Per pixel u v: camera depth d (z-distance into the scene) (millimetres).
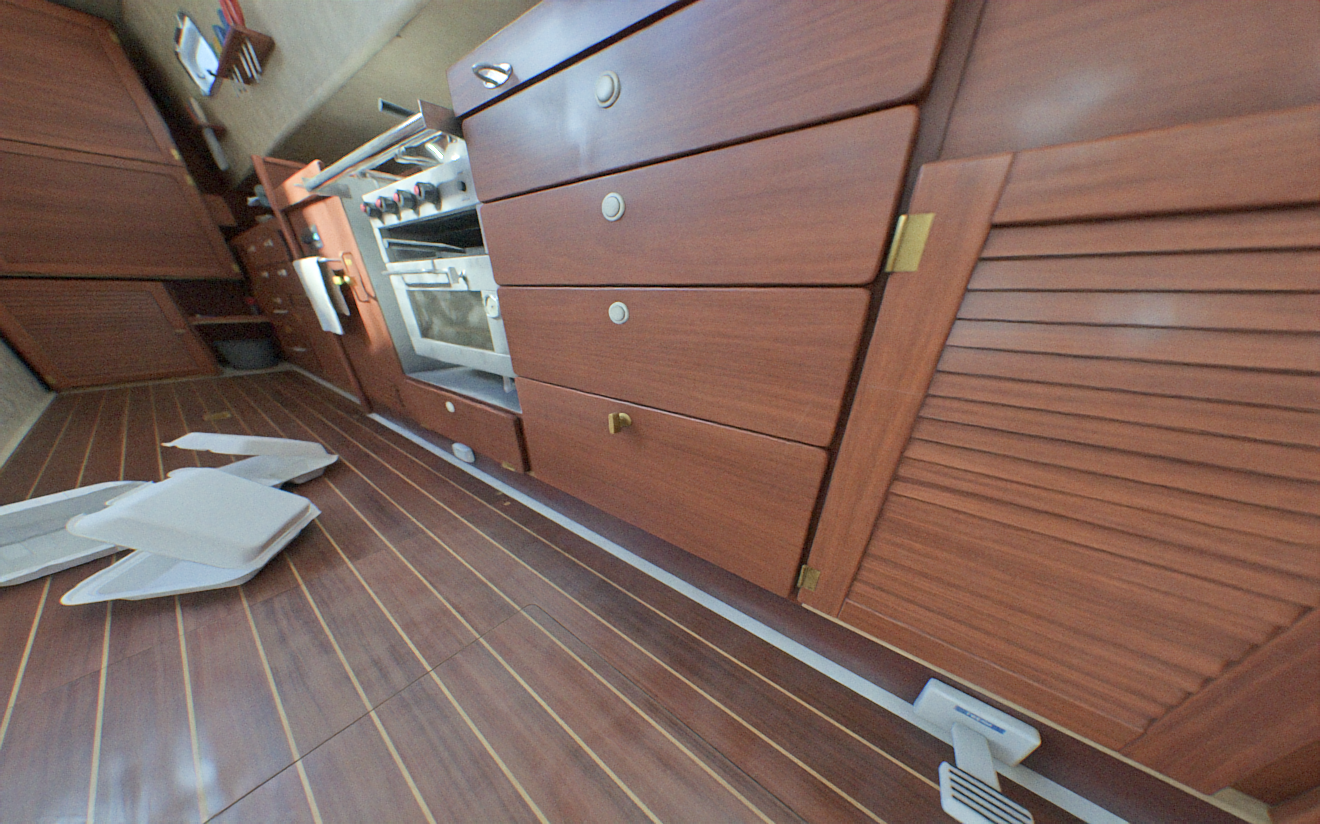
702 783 374
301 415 1438
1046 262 232
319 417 1418
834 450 375
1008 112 224
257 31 1035
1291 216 178
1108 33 194
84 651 503
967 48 223
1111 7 190
